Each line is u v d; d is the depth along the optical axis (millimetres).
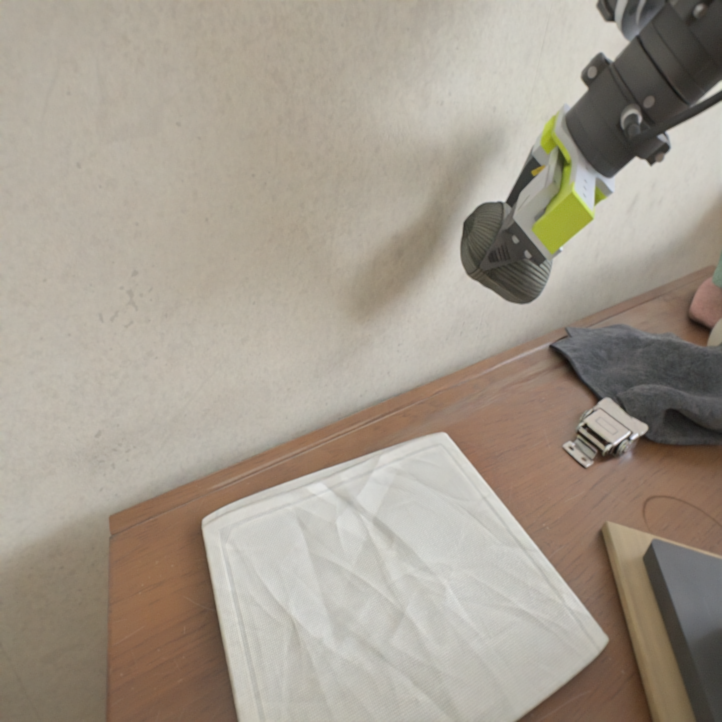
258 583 291
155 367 340
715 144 640
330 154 340
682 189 645
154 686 252
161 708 244
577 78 441
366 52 321
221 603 281
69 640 410
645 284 714
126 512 342
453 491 353
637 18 304
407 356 487
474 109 392
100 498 363
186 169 292
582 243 570
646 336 490
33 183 254
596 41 433
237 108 292
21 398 299
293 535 319
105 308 303
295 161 328
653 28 281
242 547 310
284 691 246
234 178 310
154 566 306
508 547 318
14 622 371
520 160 449
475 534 325
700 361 431
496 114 407
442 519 333
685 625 263
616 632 284
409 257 426
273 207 334
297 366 412
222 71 279
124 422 346
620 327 539
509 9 367
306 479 360
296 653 260
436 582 296
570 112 330
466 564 306
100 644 432
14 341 283
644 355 472
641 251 661
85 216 274
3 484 317
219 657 265
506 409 442
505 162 439
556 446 406
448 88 369
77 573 383
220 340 359
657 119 290
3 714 406
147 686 252
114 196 277
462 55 363
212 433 394
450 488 355
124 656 263
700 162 639
